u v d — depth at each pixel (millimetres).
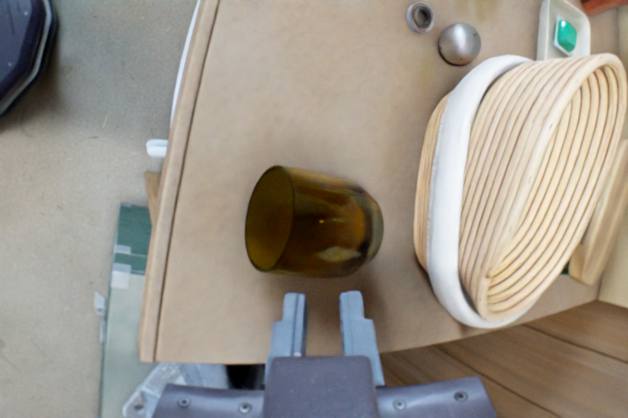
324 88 357
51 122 965
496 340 655
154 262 269
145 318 257
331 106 357
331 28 369
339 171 350
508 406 565
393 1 405
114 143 1034
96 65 1047
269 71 337
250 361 283
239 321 287
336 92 361
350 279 336
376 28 391
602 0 542
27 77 815
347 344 151
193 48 313
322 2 369
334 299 326
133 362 515
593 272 388
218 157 307
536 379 547
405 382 809
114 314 522
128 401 487
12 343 780
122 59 1082
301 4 360
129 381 503
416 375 790
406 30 406
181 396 104
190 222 288
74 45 1026
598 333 492
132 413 480
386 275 353
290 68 346
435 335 365
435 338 365
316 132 346
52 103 975
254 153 320
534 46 497
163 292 269
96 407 834
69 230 933
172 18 1165
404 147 384
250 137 321
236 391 109
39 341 818
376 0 396
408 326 354
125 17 1103
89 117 1015
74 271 914
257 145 322
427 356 787
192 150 299
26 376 770
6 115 839
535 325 599
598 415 422
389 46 394
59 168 954
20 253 856
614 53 602
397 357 865
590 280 384
